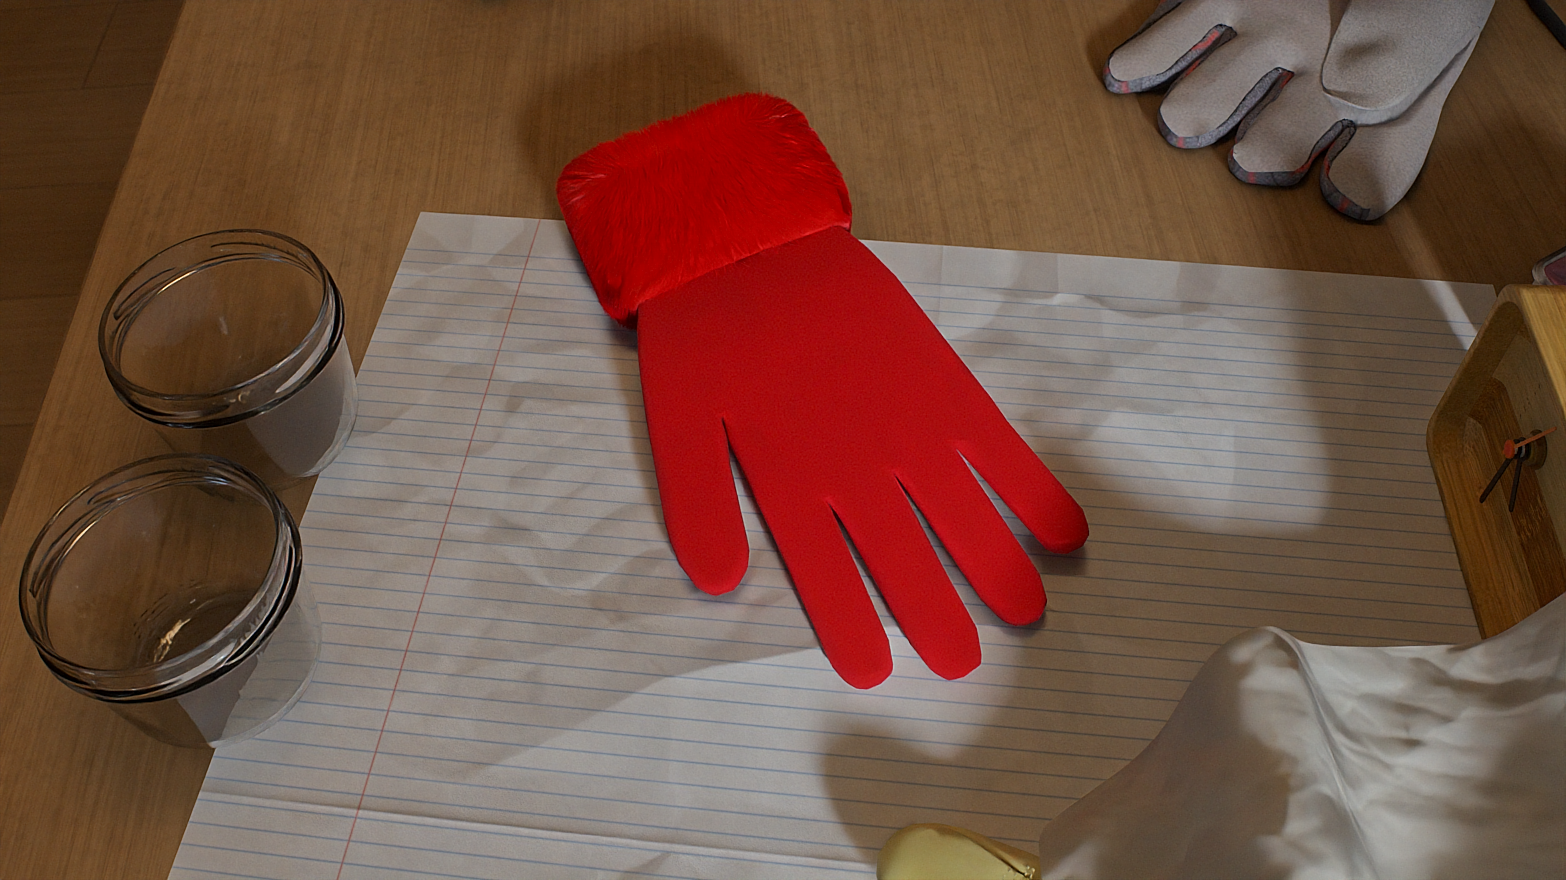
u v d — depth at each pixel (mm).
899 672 458
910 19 671
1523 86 635
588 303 561
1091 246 576
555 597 478
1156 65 627
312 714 452
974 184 600
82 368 545
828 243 534
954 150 613
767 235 533
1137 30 664
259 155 620
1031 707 449
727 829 426
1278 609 469
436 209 596
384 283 570
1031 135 618
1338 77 613
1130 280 563
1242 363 536
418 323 556
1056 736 443
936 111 629
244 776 439
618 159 552
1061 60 650
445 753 443
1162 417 520
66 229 1662
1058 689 453
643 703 453
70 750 446
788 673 459
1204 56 634
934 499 479
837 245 532
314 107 640
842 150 614
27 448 523
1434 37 615
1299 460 507
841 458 487
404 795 435
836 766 438
